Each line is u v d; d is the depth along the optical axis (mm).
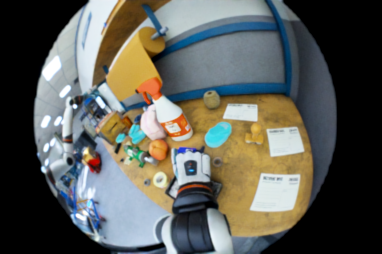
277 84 289
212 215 60
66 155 168
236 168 226
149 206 881
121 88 507
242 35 254
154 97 291
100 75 650
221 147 302
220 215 60
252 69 349
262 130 265
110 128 657
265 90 349
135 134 530
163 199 231
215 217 56
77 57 902
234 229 92
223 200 174
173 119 327
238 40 282
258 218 85
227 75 439
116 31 236
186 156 210
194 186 120
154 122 397
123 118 714
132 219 703
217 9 199
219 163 256
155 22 220
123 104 1191
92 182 1572
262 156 208
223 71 433
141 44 249
